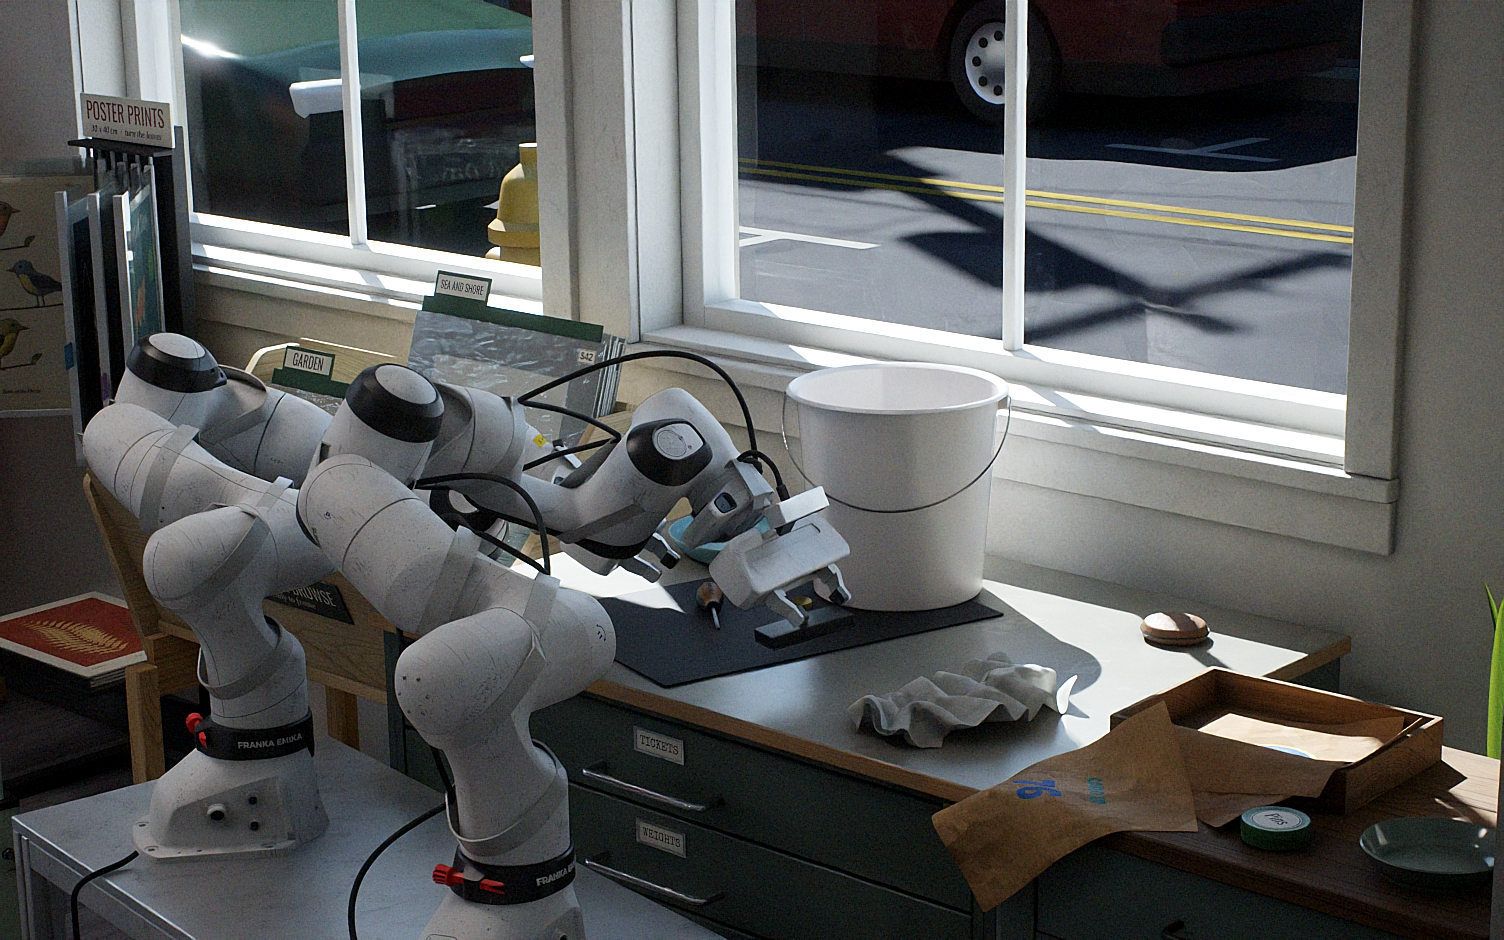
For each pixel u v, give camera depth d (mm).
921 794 2937
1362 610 3386
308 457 3405
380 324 4542
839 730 3044
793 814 3076
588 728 3283
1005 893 2726
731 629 3391
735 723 3089
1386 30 3185
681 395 3258
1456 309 3216
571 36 4122
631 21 4031
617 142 4075
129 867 3113
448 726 2643
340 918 2966
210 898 3024
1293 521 3412
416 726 2667
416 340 4208
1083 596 3508
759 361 3997
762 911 3142
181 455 3182
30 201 4749
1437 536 3294
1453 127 3172
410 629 2781
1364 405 3305
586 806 3314
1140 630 3370
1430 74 3178
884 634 3361
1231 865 2564
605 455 3239
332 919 2963
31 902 3266
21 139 5174
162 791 3158
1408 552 3326
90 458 3251
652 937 2904
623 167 4077
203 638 3108
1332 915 2499
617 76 4048
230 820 3143
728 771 3134
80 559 5328
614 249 4125
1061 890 2728
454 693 2627
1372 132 3224
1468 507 3258
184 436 3217
